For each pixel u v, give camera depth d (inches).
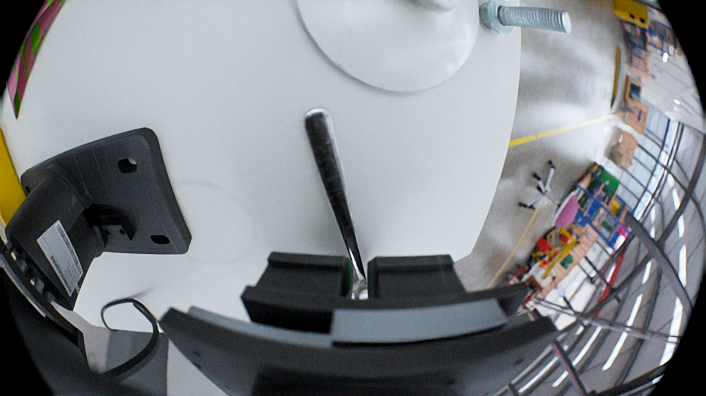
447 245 7.42
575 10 23.28
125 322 5.25
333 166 3.98
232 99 2.84
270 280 2.18
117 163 2.17
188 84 2.41
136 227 2.93
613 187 105.49
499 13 2.44
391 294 2.01
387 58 2.82
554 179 75.83
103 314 4.48
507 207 68.80
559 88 42.21
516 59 3.66
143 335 35.43
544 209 92.36
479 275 106.77
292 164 3.84
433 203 5.68
